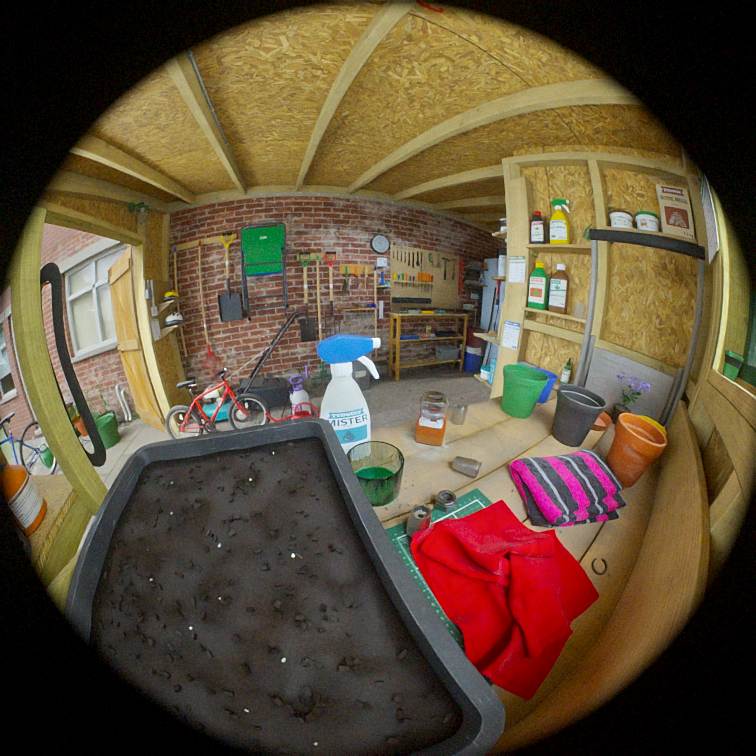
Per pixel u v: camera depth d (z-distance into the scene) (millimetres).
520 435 459
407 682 59
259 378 2321
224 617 85
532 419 520
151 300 1303
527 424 499
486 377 1615
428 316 3104
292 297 2339
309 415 1856
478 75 221
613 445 289
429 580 195
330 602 116
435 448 434
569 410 379
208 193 1399
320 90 390
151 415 1632
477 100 377
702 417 139
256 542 158
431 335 3047
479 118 454
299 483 233
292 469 253
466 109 465
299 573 135
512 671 73
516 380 490
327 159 1214
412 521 244
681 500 89
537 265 854
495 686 64
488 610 148
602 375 539
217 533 155
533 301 930
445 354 3245
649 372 371
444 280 2979
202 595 92
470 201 1880
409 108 541
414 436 475
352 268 2460
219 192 1453
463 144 813
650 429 244
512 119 428
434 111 537
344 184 1895
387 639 91
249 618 91
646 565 86
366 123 709
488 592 165
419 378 3170
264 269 1947
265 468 250
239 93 272
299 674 60
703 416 136
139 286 1135
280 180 1580
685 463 121
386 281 2706
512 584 156
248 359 2379
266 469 248
